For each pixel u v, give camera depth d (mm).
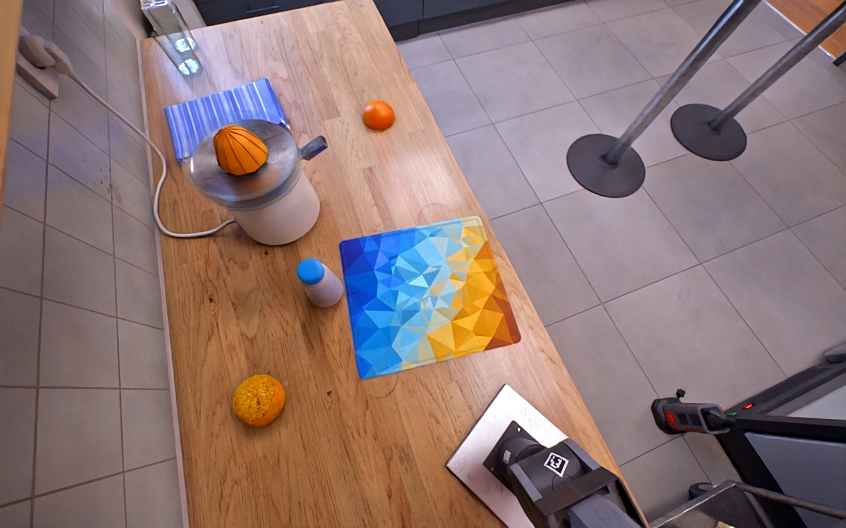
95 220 472
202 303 562
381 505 461
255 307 562
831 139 1976
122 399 415
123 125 623
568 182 1796
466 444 485
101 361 404
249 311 559
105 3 713
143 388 454
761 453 1164
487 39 2230
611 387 1395
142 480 404
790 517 1141
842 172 1881
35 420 312
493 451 478
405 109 746
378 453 485
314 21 854
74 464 333
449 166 689
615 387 1396
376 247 610
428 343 546
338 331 551
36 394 321
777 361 1458
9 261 338
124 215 538
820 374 1286
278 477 470
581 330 1485
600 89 2079
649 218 1723
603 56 2200
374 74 786
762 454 1162
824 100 2103
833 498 996
